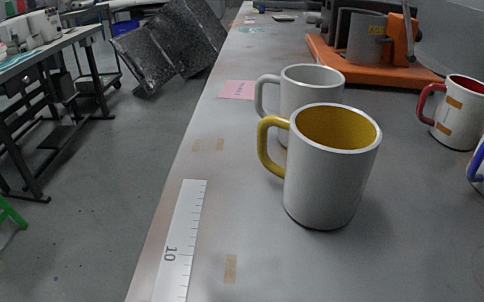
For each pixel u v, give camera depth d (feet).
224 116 1.409
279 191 0.952
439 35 2.375
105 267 3.266
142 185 4.677
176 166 1.073
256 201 0.914
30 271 3.036
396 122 1.351
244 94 1.630
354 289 0.629
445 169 1.013
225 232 0.806
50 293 2.818
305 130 0.861
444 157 1.084
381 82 1.655
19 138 5.839
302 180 0.726
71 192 4.460
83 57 12.386
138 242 3.658
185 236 0.786
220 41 8.480
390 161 1.075
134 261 3.387
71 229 3.762
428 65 2.282
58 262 3.237
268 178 1.011
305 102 0.987
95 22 23.667
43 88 6.187
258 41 2.763
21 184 4.562
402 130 1.283
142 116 6.825
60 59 4.683
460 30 2.028
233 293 0.639
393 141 1.200
